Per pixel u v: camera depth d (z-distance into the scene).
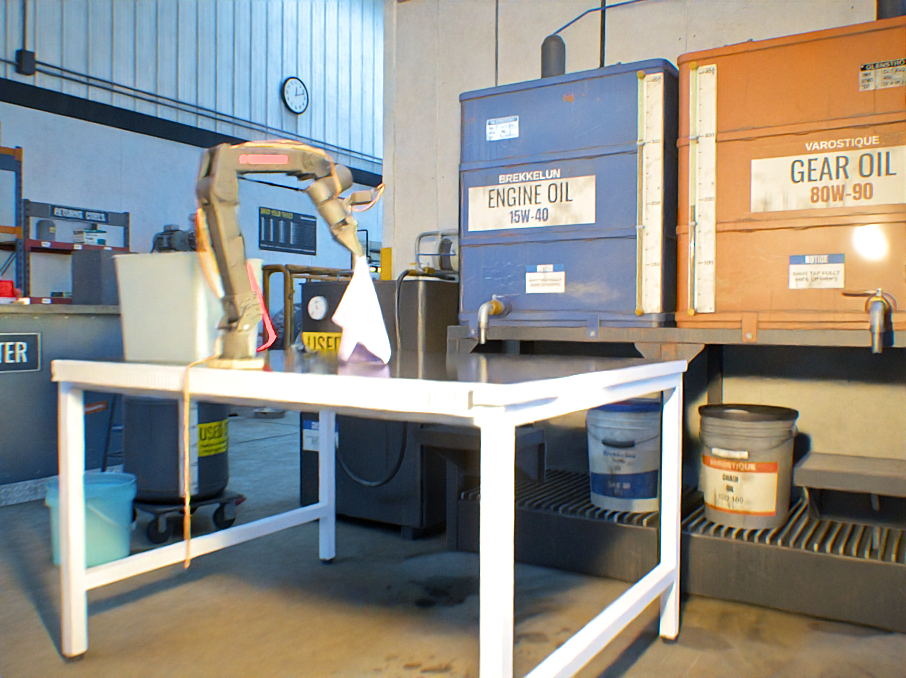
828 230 2.231
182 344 1.857
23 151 6.015
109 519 2.713
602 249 2.606
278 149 1.701
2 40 5.855
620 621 1.731
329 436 2.759
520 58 3.537
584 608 2.354
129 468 3.073
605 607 2.362
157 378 1.670
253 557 2.843
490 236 2.835
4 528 3.197
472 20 3.670
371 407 1.400
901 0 2.449
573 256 2.663
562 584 2.569
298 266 7.517
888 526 2.151
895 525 2.141
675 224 2.613
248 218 8.007
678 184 2.482
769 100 2.311
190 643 2.081
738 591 2.386
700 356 3.126
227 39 7.722
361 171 9.513
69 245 5.827
